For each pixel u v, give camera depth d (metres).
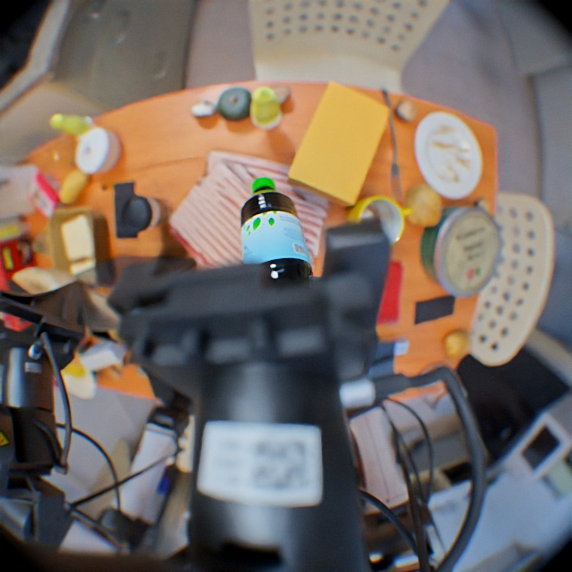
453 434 1.847
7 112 0.173
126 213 0.309
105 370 0.562
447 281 0.382
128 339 0.062
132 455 1.099
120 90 0.421
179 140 0.364
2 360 0.106
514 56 0.593
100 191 0.388
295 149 0.377
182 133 0.359
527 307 0.400
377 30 0.362
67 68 0.212
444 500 1.003
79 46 0.205
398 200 0.407
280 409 0.055
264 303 0.052
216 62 0.821
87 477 0.655
